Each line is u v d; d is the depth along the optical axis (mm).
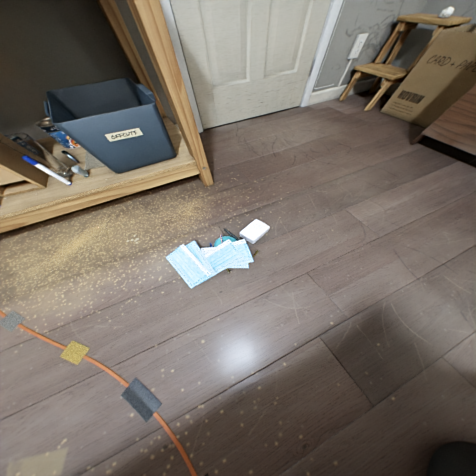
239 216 711
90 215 741
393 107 1103
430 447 357
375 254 599
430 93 945
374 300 517
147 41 346
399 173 826
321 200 746
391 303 511
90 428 388
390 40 1023
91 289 563
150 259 616
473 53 774
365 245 620
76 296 552
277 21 785
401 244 617
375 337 465
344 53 1042
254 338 473
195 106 951
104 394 419
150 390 420
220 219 706
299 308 511
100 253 636
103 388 425
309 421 383
